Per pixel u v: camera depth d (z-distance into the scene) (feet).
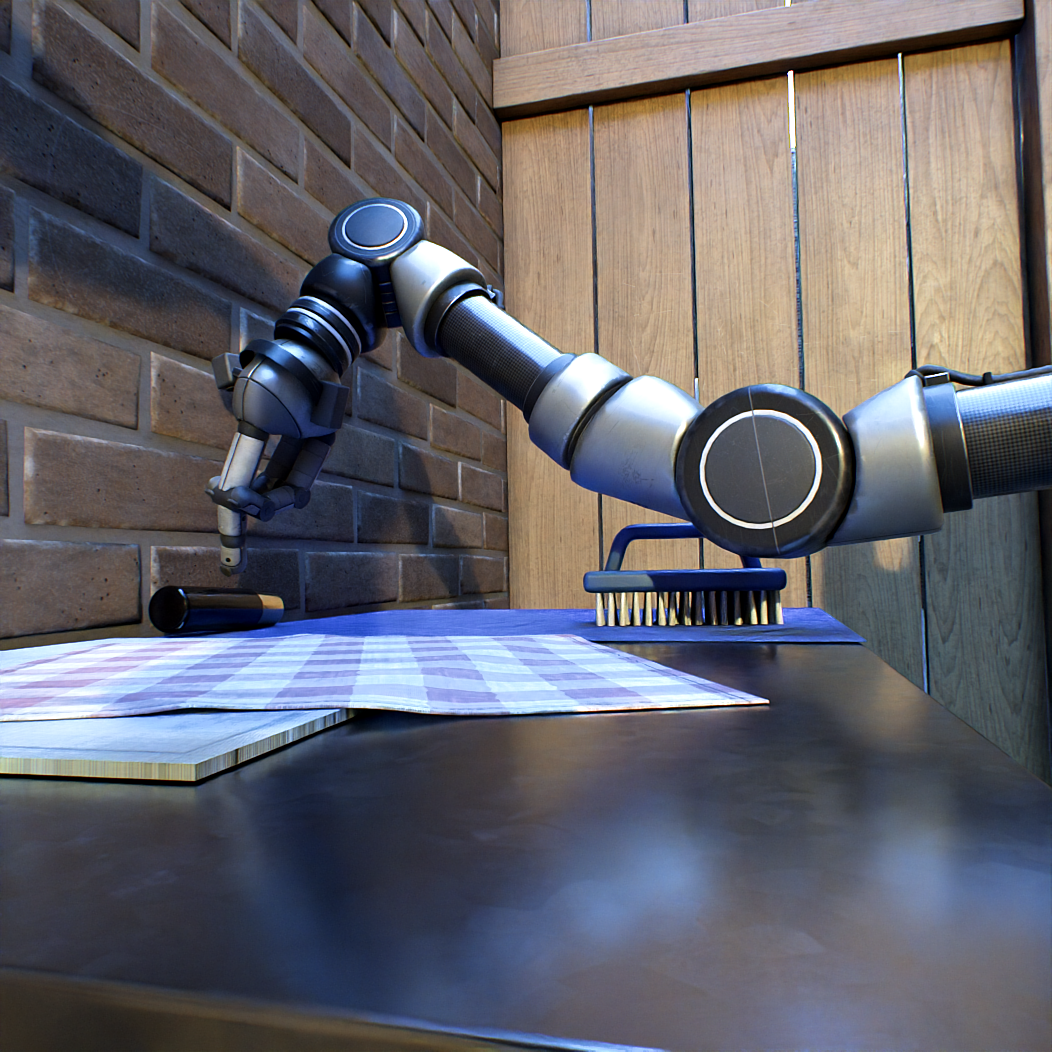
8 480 1.598
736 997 0.273
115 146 1.896
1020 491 1.526
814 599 4.234
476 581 4.166
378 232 2.047
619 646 1.543
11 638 1.594
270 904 0.357
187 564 2.076
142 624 1.932
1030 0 3.922
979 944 0.308
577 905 0.350
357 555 2.948
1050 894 0.353
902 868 0.386
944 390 1.537
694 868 0.391
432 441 3.669
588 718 0.794
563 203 4.675
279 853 0.423
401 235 2.051
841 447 1.533
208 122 2.226
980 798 0.499
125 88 1.917
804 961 0.297
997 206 4.097
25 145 1.649
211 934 0.328
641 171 4.569
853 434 1.528
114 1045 0.286
